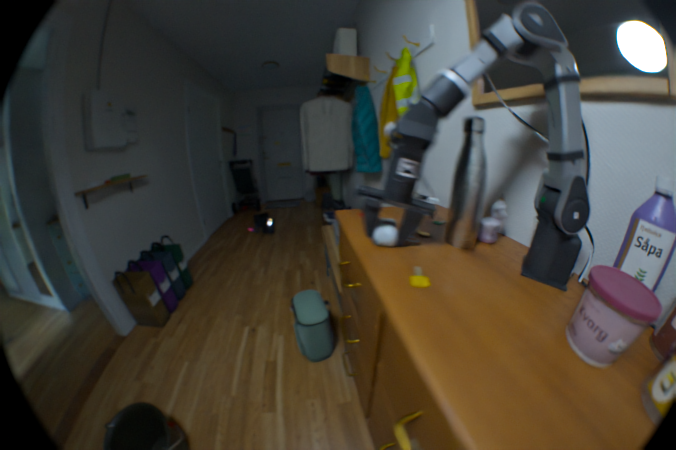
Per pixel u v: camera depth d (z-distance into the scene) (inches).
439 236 16.65
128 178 33.99
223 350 34.59
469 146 12.07
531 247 10.24
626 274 3.67
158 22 29.84
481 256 12.96
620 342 2.50
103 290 25.50
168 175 59.09
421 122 9.61
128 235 37.72
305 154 65.74
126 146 35.41
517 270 10.75
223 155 116.79
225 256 75.45
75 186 19.20
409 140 10.25
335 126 64.58
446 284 10.33
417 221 13.47
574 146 6.50
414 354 6.44
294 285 59.62
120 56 23.03
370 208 14.04
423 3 19.76
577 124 6.00
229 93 117.59
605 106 5.48
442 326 7.54
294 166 163.22
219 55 67.66
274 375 31.04
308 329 30.75
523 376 4.43
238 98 127.15
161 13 26.80
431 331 7.36
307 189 167.73
